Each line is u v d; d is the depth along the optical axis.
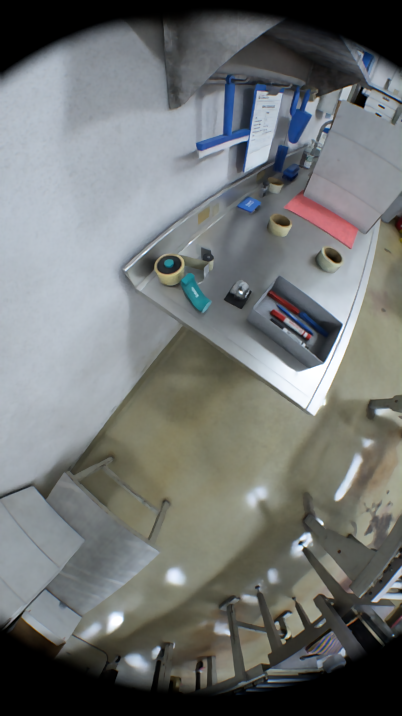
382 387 1.258
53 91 0.080
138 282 0.555
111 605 0.727
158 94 0.185
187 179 0.445
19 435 0.453
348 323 0.535
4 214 0.168
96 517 0.611
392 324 1.420
